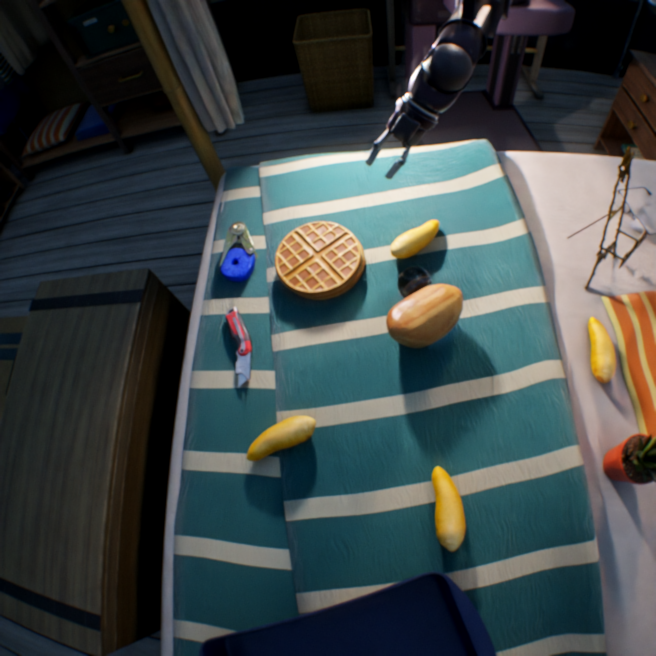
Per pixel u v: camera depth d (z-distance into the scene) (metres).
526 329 0.692
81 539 0.738
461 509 0.566
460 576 0.552
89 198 1.881
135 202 1.800
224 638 0.534
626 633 0.456
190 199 1.747
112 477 0.809
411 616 0.531
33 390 0.915
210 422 0.713
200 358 0.772
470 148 0.888
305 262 0.791
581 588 0.481
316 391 0.714
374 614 0.539
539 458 0.601
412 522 0.600
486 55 1.969
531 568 0.538
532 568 0.537
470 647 0.466
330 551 0.594
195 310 0.828
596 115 1.721
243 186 0.957
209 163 1.029
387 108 1.861
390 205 0.872
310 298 0.785
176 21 0.643
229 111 0.870
